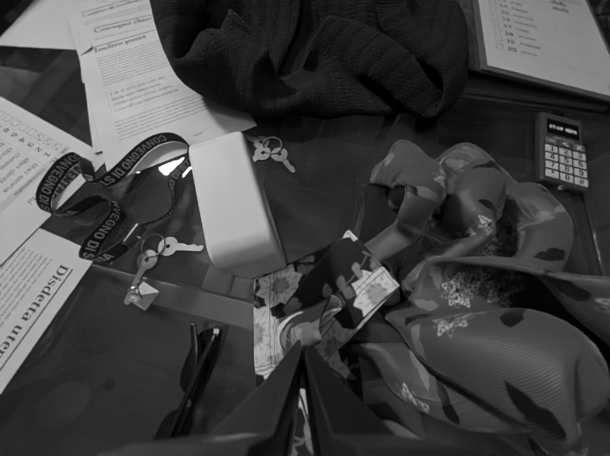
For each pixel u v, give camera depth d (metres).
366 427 0.055
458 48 0.269
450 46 0.267
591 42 0.336
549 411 0.096
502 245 0.239
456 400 0.139
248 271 0.186
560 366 0.097
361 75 0.298
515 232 0.219
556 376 0.097
